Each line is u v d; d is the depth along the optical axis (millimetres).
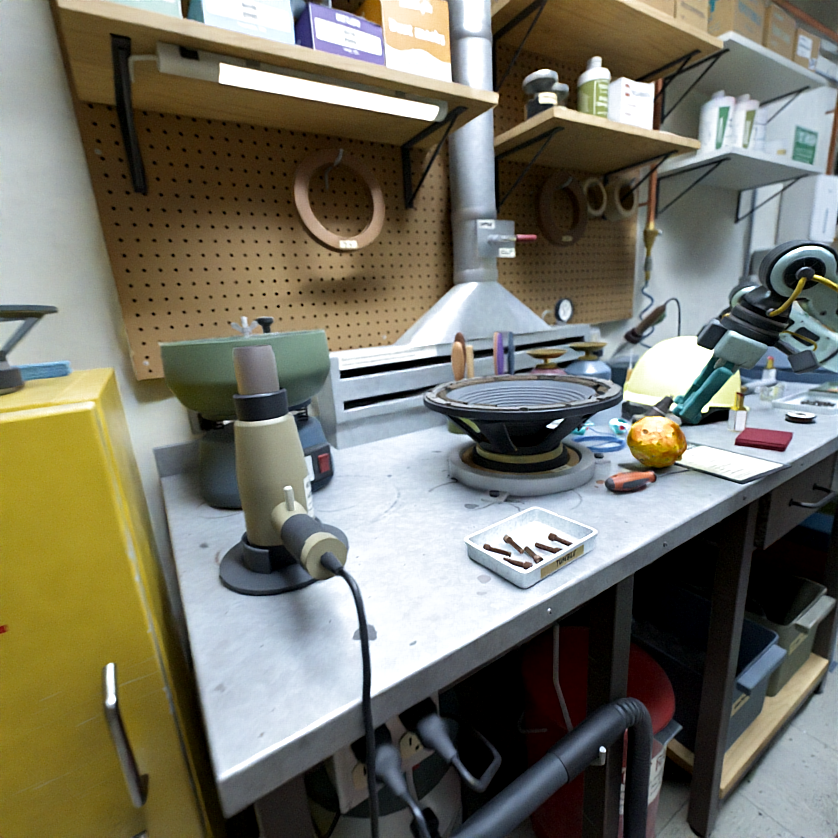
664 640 1224
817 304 522
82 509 405
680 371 893
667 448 652
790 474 698
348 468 812
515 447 675
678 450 658
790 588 1258
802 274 505
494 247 1013
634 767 639
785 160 1467
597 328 1428
